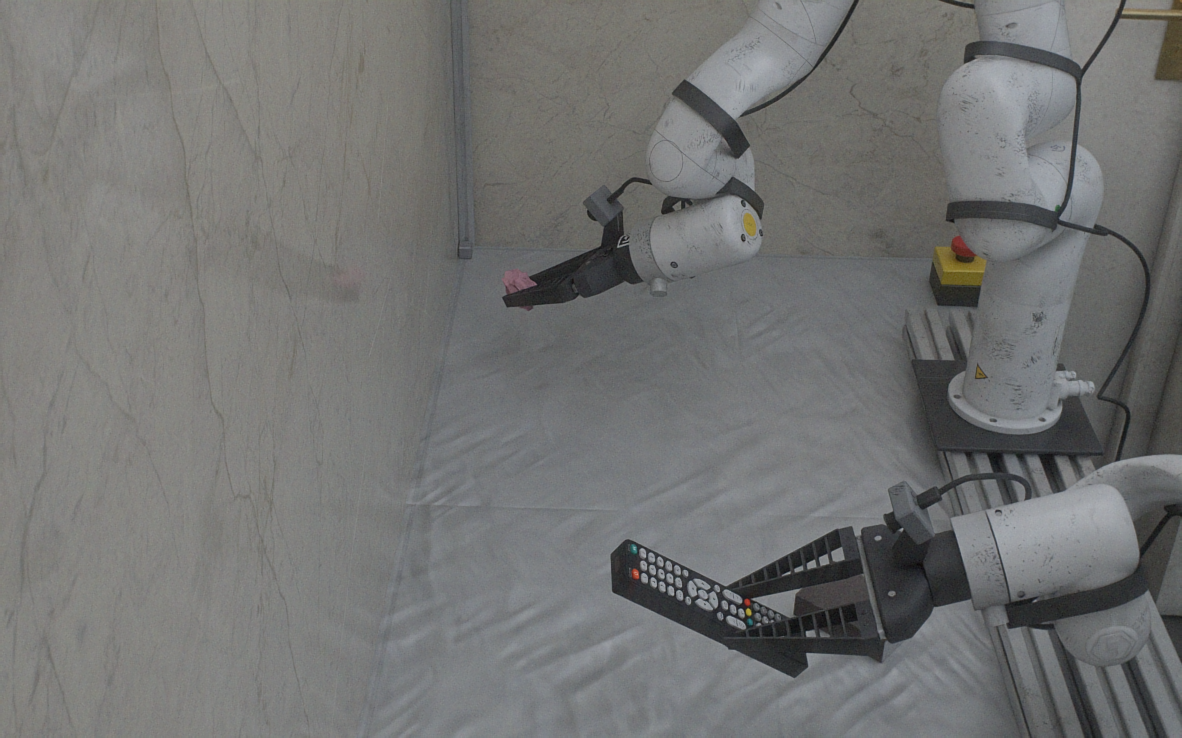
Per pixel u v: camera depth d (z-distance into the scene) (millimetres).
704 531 1528
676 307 1918
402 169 1465
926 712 1317
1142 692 1305
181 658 741
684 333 1863
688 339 1851
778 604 1435
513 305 1722
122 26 626
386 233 1373
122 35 626
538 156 1977
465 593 1440
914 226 2020
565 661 1363
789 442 1666
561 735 1286
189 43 725
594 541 1511
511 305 1725
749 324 1885
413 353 1587
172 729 729
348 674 1234
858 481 1606
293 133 964
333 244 1114
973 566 1131
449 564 1476
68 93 566
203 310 763
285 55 935
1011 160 1403
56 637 570
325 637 1126
